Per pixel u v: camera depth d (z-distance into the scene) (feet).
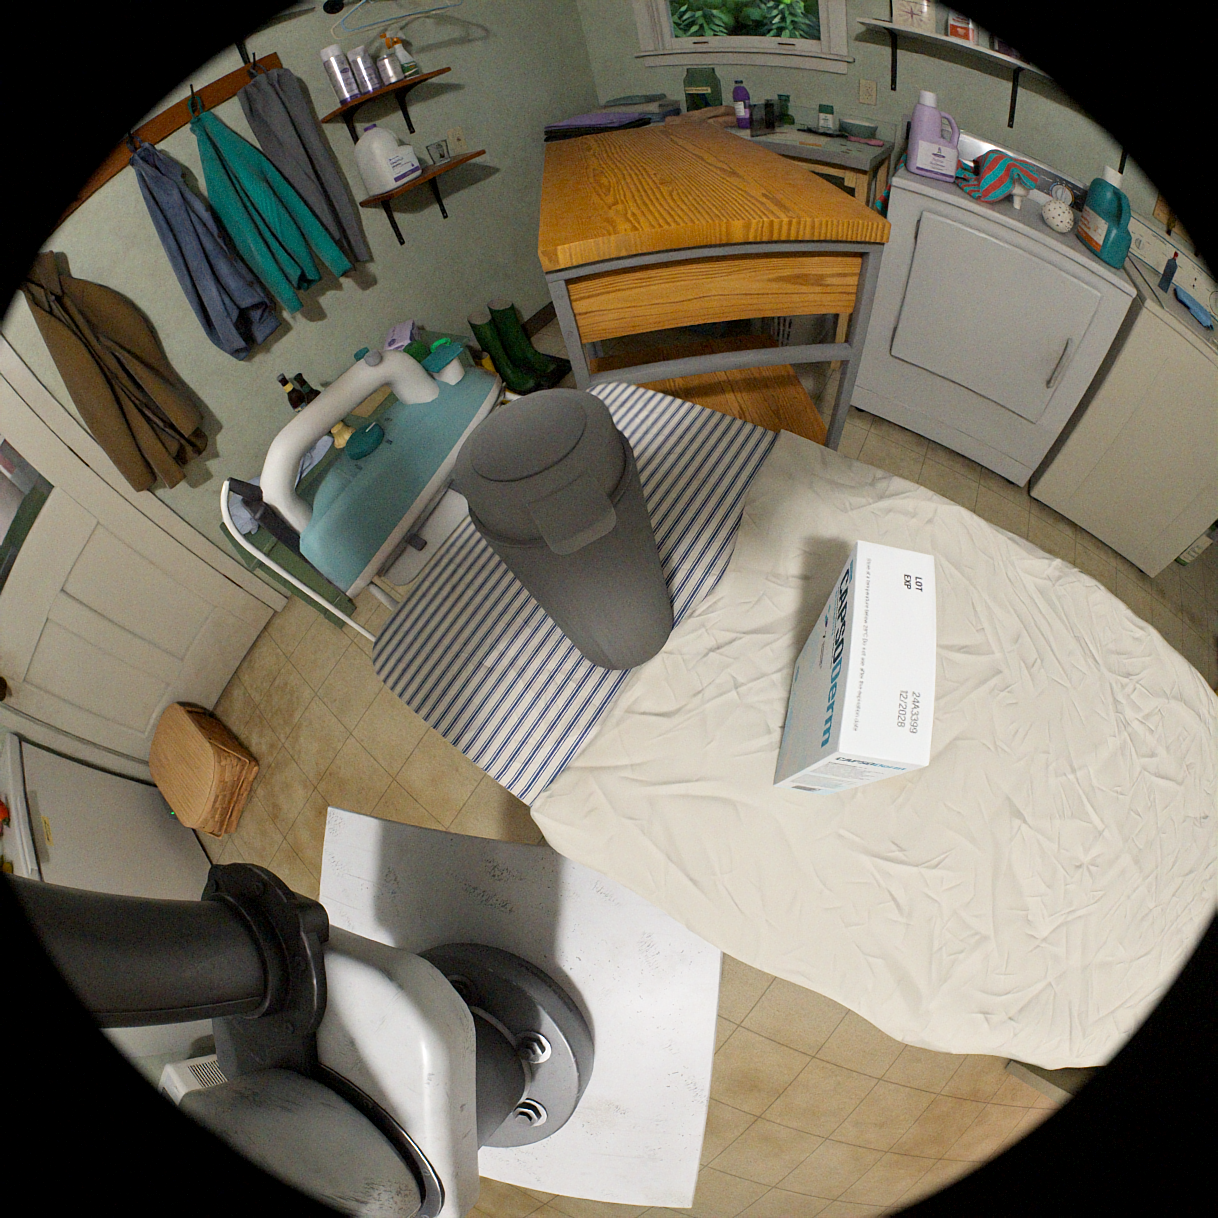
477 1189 0.292
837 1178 1.553
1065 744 0.781
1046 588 0.960
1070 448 3.318
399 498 1.313
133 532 3.078
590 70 4.203
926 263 2.977
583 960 0.885
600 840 0.904
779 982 2.766
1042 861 0.679
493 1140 0.551
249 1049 0.329
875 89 2.839
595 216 1.756
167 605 3.748
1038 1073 1.344
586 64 4.071
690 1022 0.780
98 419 2.105
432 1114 0.319
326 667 4.676
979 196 2.278
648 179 2.003
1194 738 0.629
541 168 4.978
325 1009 0.393
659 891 0.840
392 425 1.291
